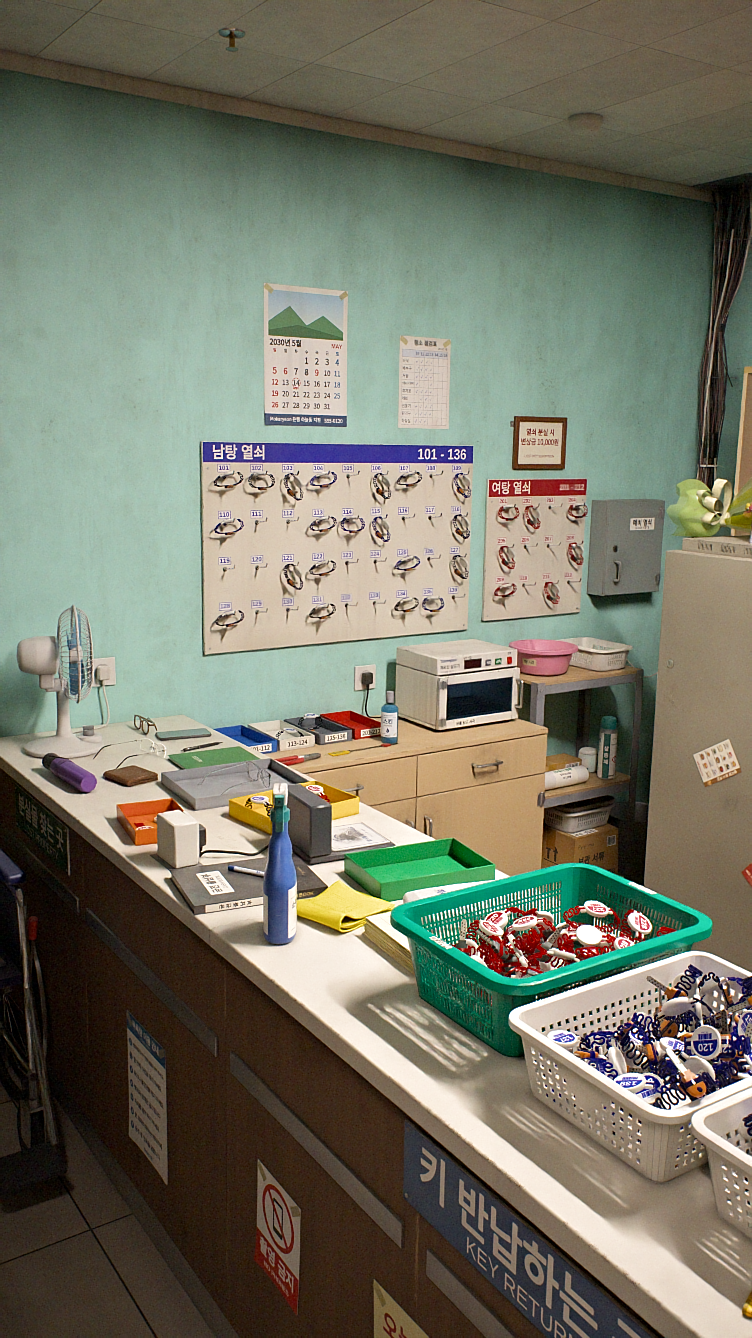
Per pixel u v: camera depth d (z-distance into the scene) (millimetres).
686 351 4528
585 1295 1304
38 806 2920
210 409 3464
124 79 3157
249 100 3362
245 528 3581
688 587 3347
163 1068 2361
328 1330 1853
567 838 4299
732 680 3246
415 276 3781
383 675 3990
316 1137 1816
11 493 3183
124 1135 2609
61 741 3117
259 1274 2058
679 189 4352
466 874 2220
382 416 3804
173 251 3318
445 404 3934
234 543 3569
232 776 2926
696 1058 1421
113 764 3026
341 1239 1788
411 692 3857
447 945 1661
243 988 2004
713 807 3348
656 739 3508
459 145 3783
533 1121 1471
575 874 1982
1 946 2825
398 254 3731
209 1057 2159
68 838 2749
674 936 1708
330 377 3670
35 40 2903
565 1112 1468
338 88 3236
